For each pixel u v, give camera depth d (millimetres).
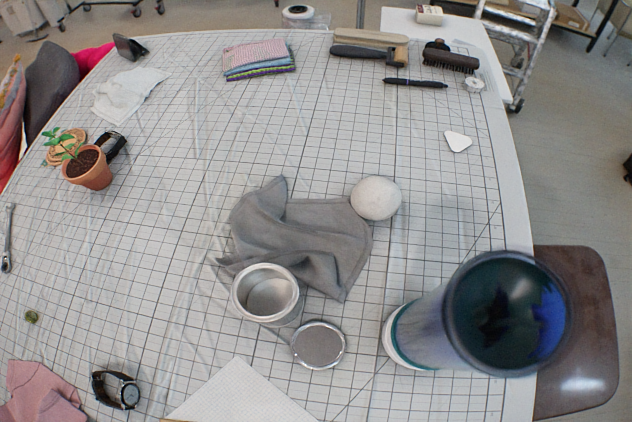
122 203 516
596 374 519
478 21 1089
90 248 474
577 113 1908
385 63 666
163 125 607
